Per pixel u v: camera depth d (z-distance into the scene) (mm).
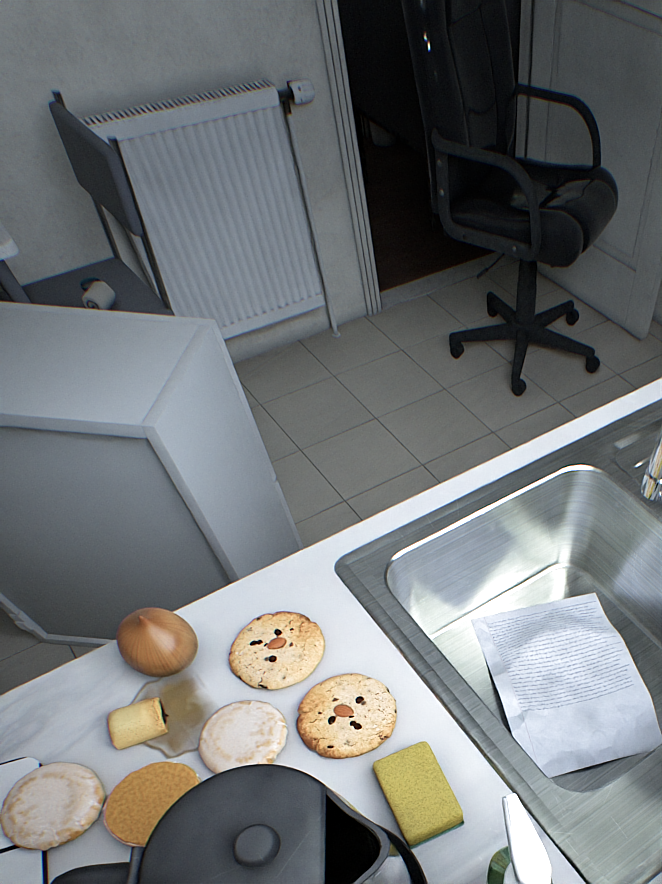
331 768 572
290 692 609
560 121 2203
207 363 1135
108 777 561
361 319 2487
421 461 2095
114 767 565
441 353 2394
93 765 566
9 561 1394
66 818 525
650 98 1918
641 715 786
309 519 1949
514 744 587
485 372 2348
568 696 808
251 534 1384
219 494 1226
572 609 884
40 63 1507
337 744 569
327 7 1736
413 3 1518
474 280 2655
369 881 332
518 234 1862
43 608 1563
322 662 627
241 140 1784
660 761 583
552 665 827
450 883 525
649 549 780
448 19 1617
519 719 774
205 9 1607
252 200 1904
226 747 563
